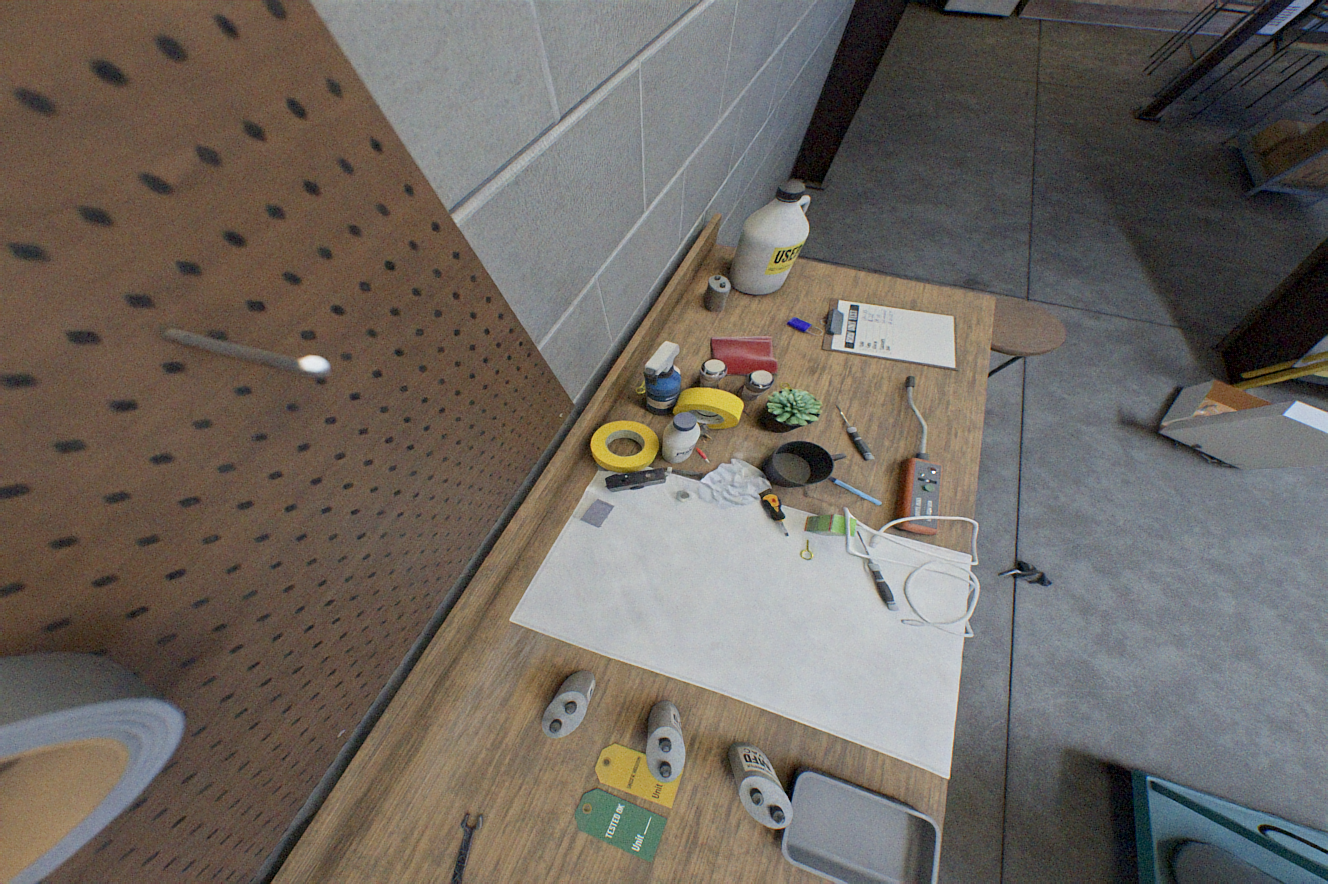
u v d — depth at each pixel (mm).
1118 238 2301
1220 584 1398
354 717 396
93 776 133
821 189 2542
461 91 231
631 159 460
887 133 2883
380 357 234
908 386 766
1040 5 3825
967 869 1062
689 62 487
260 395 182
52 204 110
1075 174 2616
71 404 130
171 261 137
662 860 469
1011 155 2731
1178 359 1876
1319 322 1615
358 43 176
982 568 1430
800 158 2453
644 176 519
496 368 353
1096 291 2096
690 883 459
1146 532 1488
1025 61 3443
